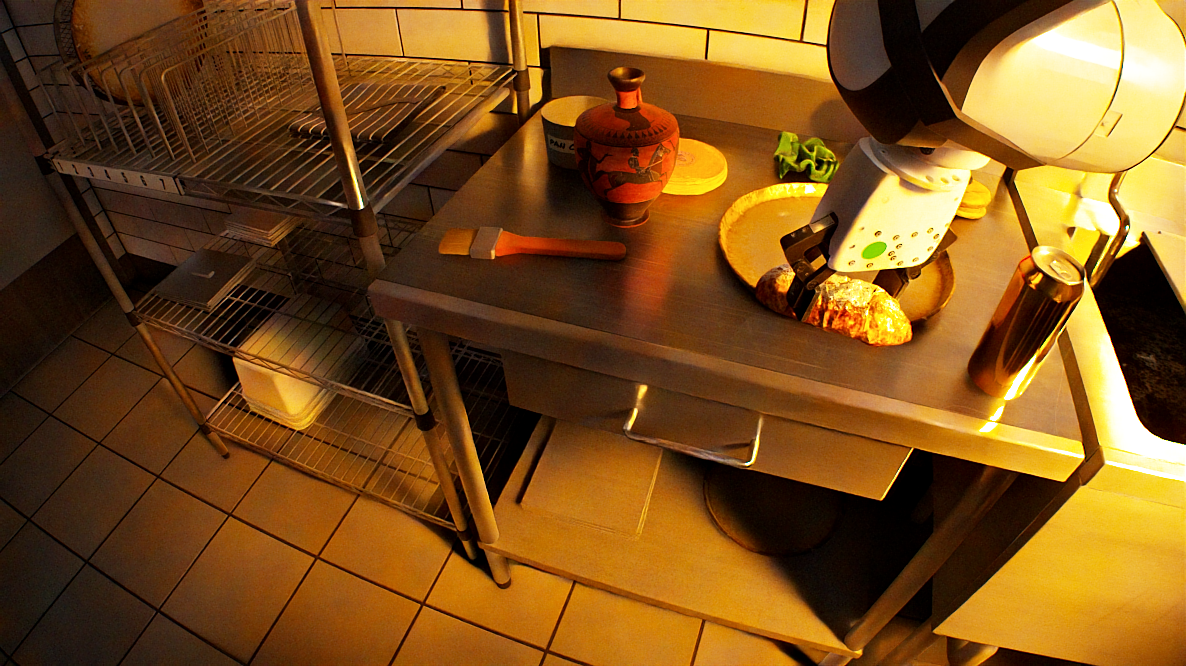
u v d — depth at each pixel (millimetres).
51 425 1659
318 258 1715
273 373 1380
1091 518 562
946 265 715
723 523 1198
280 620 1264
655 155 697
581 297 697
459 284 717
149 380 1807
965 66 206
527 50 1088
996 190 878
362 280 1704
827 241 474
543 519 1221
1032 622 722
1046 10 167
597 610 1300
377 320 1806
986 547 725
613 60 1028
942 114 223
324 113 649
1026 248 764
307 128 880
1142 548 562
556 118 942
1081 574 625
